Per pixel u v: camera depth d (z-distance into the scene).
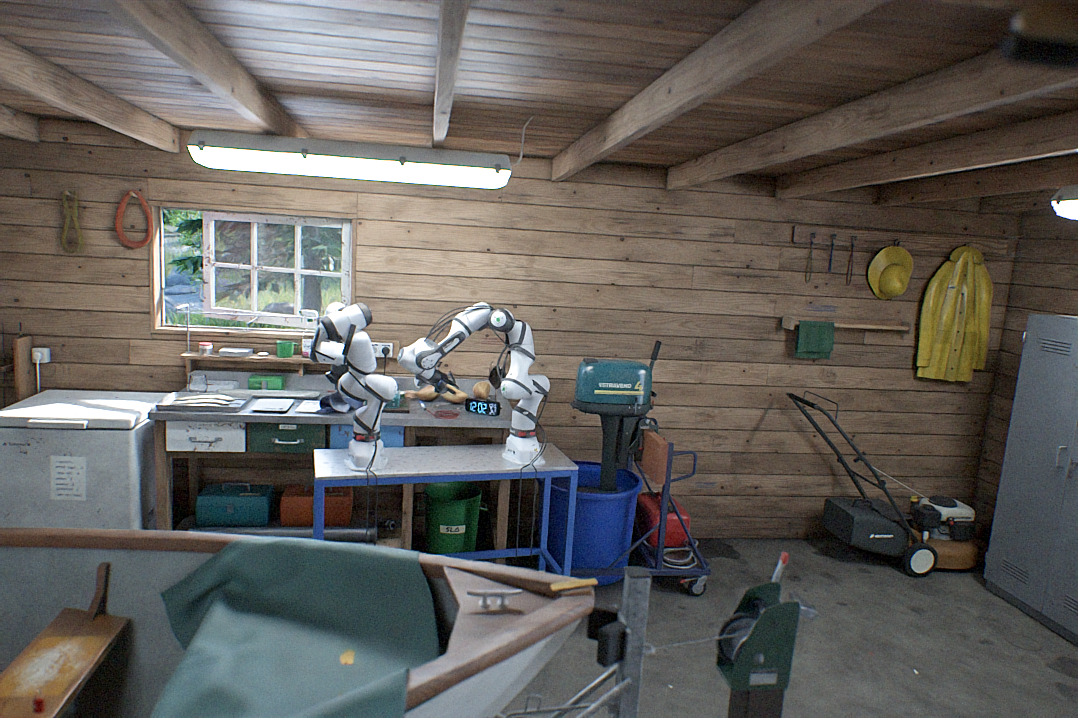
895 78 2.066
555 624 1.634
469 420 3.596
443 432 3.623
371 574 1.966
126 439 3.374
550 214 4.084
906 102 2.080
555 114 2.837
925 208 4.418
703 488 4.507
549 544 3.882
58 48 2.271
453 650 1.530
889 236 4.378
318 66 2.307
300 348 4.010
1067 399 3.621
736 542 4.538
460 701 1.592
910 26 1.639
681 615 3.599
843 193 4.315
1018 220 4.510
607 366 3.770
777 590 1.894
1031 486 3.813
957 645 3.482
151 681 2.004
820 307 4.416
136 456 3.431
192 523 3.826
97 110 2.808
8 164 3.650
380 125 3.305
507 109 2.795
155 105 3.135
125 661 2.049
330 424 3.513
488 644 1.542
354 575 1.984
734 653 1.801
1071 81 1.563
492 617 1.672
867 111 2.264
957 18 1.575
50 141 3.663
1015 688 3.157
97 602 2.107
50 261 3.753
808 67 2.007
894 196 4.217
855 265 4.403
